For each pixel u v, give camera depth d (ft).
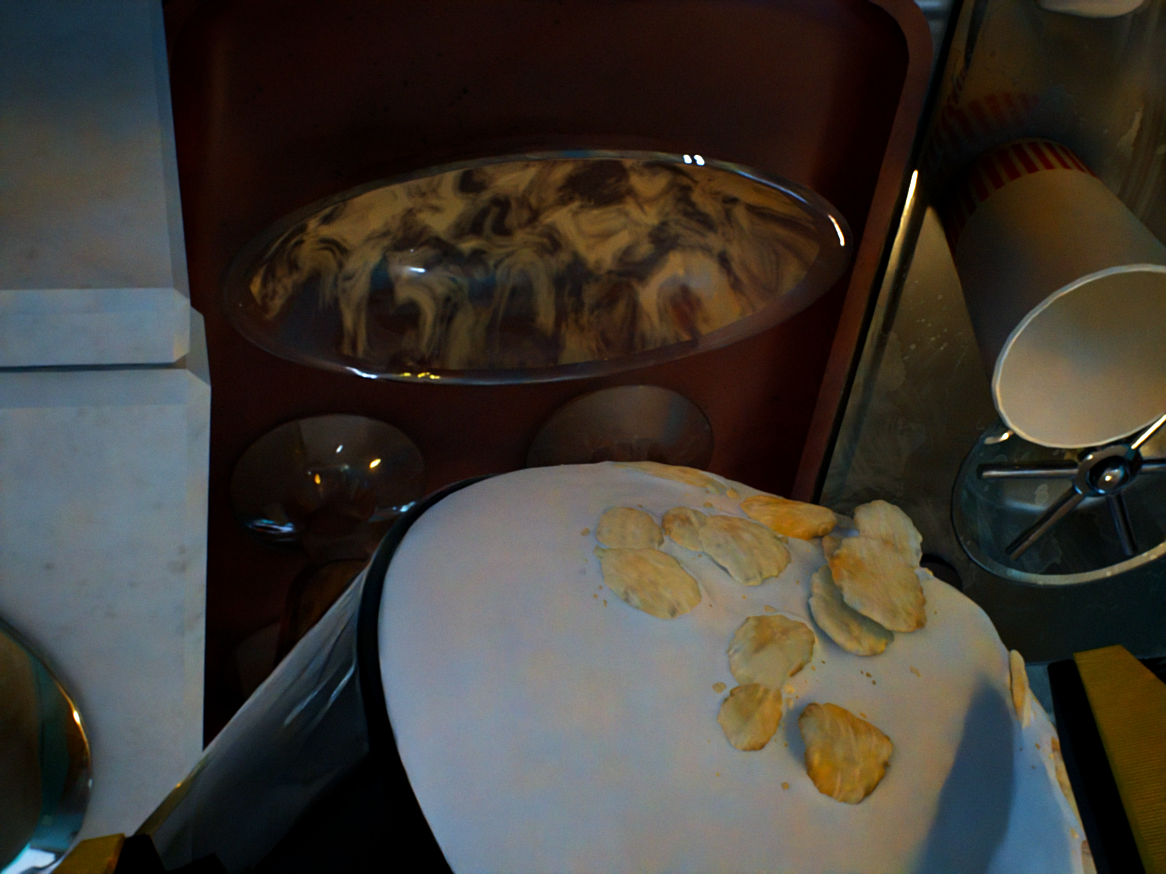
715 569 0.494
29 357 1.216
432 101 2.220
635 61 2.239
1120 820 0.432
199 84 2.129
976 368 2.686
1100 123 2.452
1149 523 3.037
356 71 2.175
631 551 0.489
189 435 1.276
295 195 2.265
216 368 2.404
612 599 0.477
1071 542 3.050
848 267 2.427
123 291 1.209
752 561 0.494
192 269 2.282
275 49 2.137
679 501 0.523
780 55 2.272
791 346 2.548
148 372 1.251
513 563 0.490
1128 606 3.093
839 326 2.478
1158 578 3.062
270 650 2.745
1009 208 2.345
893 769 0.468
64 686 1.387
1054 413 2.396
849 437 2.715
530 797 0.440
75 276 1.211
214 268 2.305
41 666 1.365
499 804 0.440
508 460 2.601
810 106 2.328
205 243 2.273
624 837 0.437
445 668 0.464
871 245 2.402
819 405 2.560
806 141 2.360
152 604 1.365
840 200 2.396
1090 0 2.217
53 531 1.304
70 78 1.360
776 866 0.442
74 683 1.400
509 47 2.194
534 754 0.446
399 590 0.490
